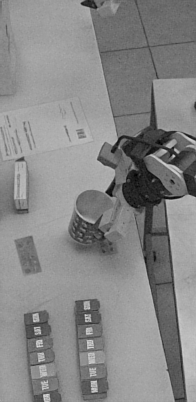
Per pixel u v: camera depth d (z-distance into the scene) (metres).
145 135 1.078
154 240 2.406
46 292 1.275
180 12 3.176
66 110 1.562
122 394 1.152
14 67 1.648
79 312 1.222
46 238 1.349
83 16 1.768
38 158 1.476
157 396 1.149
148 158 1.056
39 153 1.485
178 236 1.380
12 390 1.161
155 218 2.464
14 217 1.382
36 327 1.204
